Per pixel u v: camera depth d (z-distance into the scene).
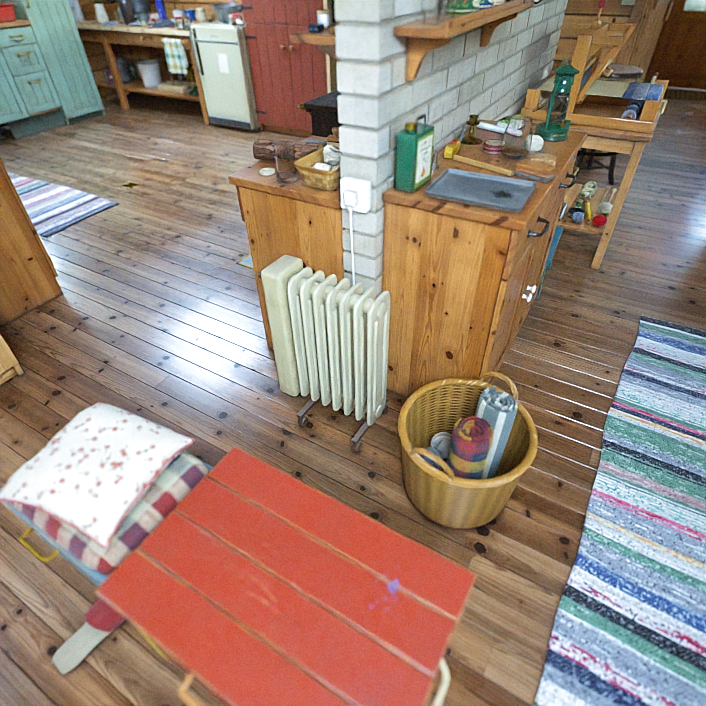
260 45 4.000
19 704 1.100
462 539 1.382
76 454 1.038
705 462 1.560
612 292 2.335
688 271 2.467
